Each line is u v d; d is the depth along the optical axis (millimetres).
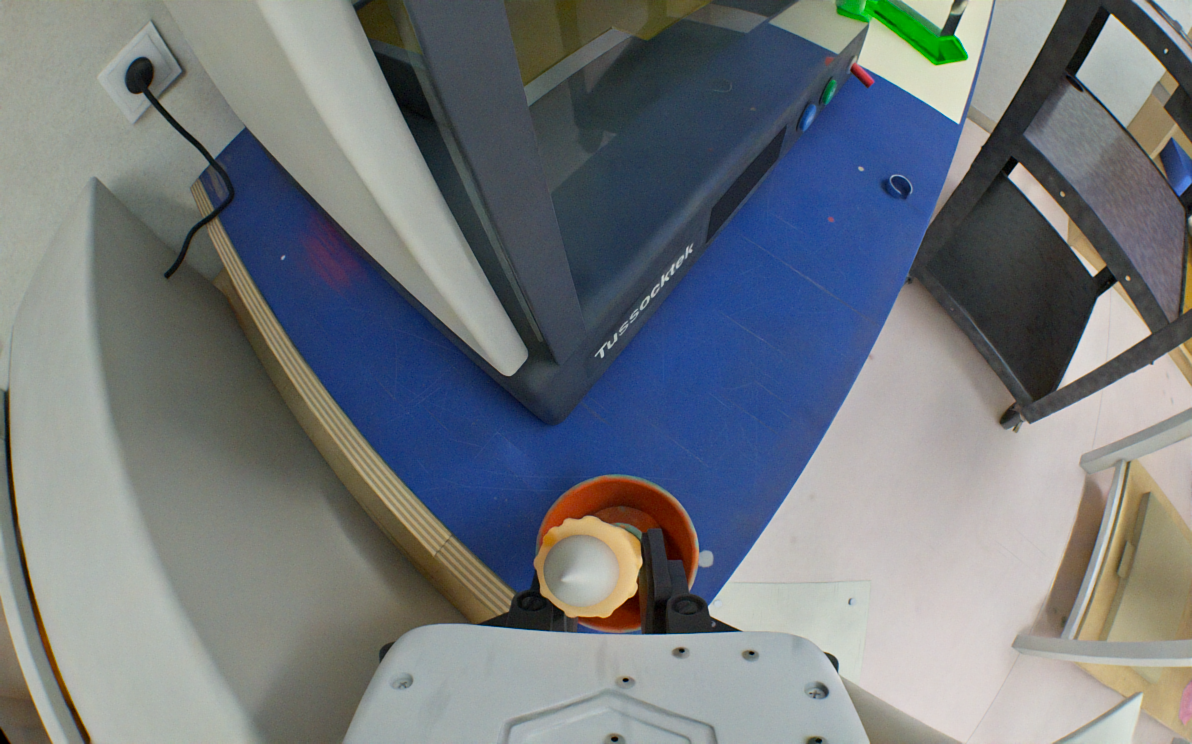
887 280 290
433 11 58
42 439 112
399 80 248
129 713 62
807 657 82
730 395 263
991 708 736
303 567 202
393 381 272
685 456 251
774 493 241
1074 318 976
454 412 264
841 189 321
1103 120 678
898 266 294
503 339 171
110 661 72
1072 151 610
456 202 236
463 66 71
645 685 76
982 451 1041
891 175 327
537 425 260
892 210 313
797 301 285
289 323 293
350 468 379
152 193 332
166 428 170
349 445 257
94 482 106
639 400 264
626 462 251
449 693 69
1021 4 992
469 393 268
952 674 807
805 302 285
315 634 160
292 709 104
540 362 200
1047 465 1001
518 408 264
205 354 289
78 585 83
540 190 114
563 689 74
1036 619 823
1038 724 667
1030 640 748
